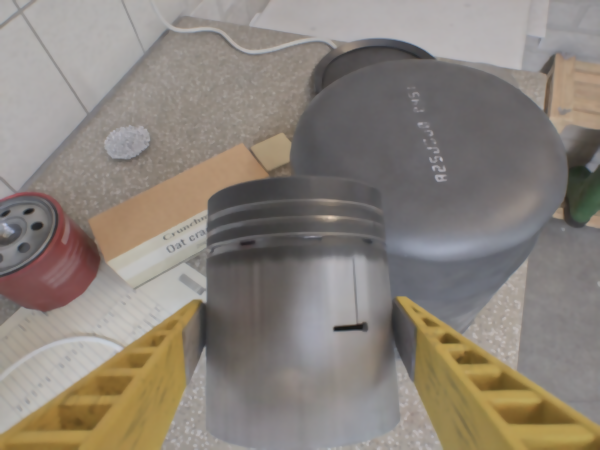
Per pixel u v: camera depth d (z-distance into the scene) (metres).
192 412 0.360
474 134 0.247
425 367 0.117
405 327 0.135
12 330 0.413
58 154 0.558
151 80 0.619
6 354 0.400
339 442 0.117
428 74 0.279
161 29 0.673
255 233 0.129
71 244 0.389
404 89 0.273
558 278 1.364
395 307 0.148
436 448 0.332
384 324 0.136
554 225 1.474
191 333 0.132
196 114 0.570
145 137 0.545
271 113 0.561
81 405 0.085
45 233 0.372
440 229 0.214
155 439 0.101
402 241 0.216
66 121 0.549
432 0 0.792
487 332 0.380
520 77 0.567
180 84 0.609
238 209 0.134
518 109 0.256
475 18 0.751
